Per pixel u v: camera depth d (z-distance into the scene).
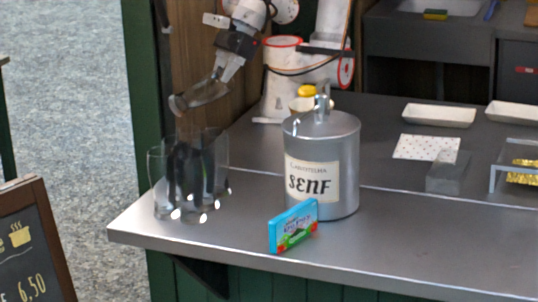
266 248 1.972
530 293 1.761
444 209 2.110
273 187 2.252
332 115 2.104
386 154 2.414
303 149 2.015
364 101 2.789
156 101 2.256
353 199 2.091
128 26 2.202
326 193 2.045
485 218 2.060
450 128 2.567
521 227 2.013
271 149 2.470
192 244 2.007
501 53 3.605
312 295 2.313
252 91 2.896
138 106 2.282
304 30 3.294
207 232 2.047
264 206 2.158
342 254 1.936
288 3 2.291
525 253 1.906
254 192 2.229
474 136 2.507
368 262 1.901
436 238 1.984
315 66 2.532
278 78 2.601
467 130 2.549
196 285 2.446
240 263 1.977
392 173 2.303
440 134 2.528
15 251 2.315
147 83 2.245
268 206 2.157
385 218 2.080
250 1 2.198
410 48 3.751
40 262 2.371
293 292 2.332
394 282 1.847
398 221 2.064
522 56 3.554
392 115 2.674
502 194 2.170
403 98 2.803
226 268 2.374
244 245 1.987
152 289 2.504
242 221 2.091
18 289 2.323
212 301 2.447
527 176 2.193
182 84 2.494
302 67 2.551
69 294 2.432
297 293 2.328
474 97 4.337
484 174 2.277
